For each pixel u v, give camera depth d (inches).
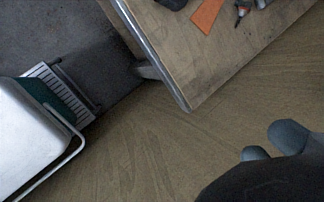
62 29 39.66
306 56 16.07
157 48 13.99
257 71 18.93
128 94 47.98
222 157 12.50
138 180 15.97
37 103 20.92
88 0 40.40
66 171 28.75
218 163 12.29
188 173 13.16
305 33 19.40
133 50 37.80
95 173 22.09
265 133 11.99
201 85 16.15
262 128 12.48
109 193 16.98
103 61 44.07
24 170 19.25
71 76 42.12
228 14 15.75
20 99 18.30
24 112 18.22
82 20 40.73
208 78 16.28
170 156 16.03
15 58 37.61
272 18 17.68
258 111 14.05
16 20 36.47
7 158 18.45
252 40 17.30
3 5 35.29
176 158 15.32
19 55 37.76
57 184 26.55
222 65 16.57
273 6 17.43
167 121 21.92
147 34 13.49
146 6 13.07
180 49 14.72
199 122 17.66
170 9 13.57
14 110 17.87
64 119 23.51
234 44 16.61
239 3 14.91
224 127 14.89
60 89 30.74
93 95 44.75
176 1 12.55
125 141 24.54
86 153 30.05
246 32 16.85
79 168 26.51
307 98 12.27
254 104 14.99
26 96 19.73
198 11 14.48
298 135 4.12
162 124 22.07
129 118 31.53
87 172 23.71
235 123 14.50
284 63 17.20
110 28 43.20
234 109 16.04
